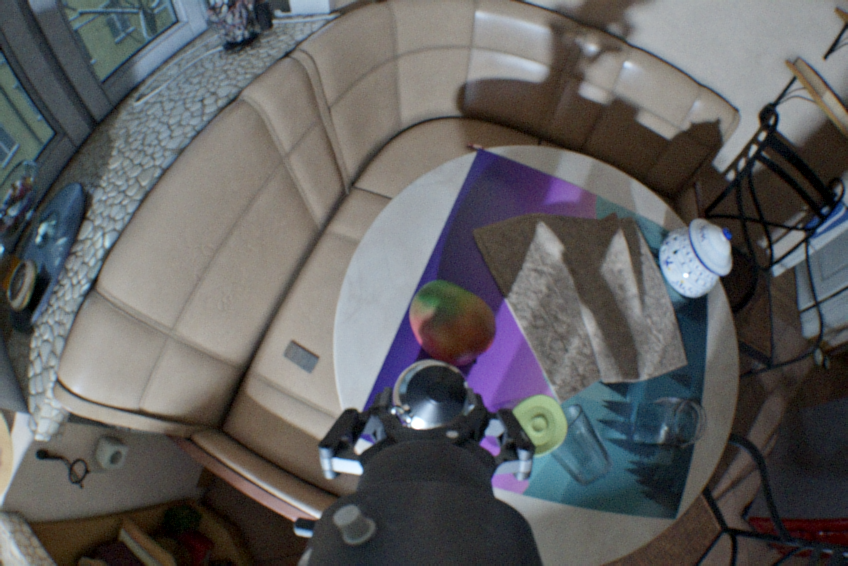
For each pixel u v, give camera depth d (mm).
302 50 577
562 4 761
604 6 707
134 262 368
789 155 636
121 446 450
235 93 535
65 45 290
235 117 482
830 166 605
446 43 860
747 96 675
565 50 813
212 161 459
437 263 525
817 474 606
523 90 974
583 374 462
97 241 379
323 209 846
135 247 369
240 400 665
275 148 598
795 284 1531
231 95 531
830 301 1154
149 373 425
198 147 441
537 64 888
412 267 520
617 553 345
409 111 1016
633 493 388
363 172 967
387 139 1035
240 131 493
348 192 956
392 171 959
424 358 462
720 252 437
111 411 341
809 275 698
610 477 400
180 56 617
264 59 589
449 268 523
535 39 815
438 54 887
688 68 734
